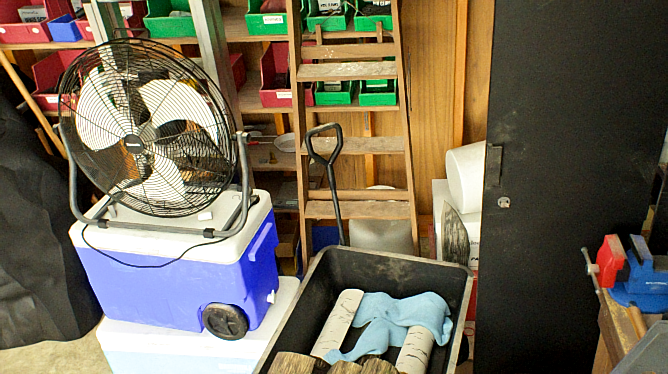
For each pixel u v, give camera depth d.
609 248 1.496
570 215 1.618
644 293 1.519
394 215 2.243
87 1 1.902
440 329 2.040
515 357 1.957
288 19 1.911
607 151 1.496
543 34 1.356
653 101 1.407
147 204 2.022
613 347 1.567
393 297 2.213
